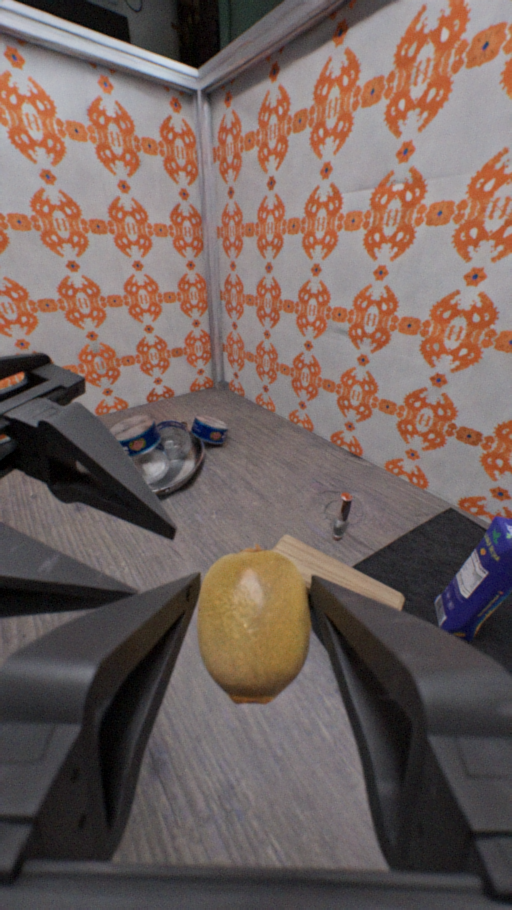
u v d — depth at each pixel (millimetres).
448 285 466
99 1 1567
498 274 418
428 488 604
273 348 818
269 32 522
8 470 152
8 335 688
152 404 952
